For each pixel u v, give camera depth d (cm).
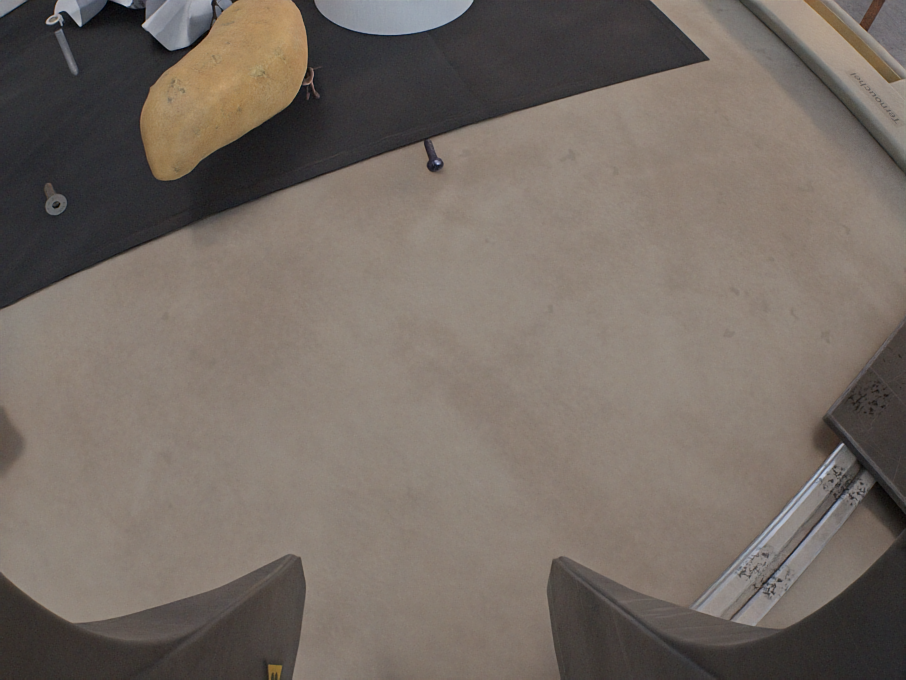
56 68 37.1
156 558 24.8
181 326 29.4
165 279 30.4
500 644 24.0
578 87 36.8
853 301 31.4
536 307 30.4
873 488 27.0
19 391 27.6
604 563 25.5
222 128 27.1
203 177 32.9
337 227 32.0
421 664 23.6
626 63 38.0
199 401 27.8
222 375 28.4
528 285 30.9
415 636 24.1
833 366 29.7
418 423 27.8
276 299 30.1
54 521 25.1
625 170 34.3
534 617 24.5
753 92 37.8
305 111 35.2
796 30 39.6
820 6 42.9
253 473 26.6
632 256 31.9
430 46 37.8
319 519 25.9
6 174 33.1
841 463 25.4
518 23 39.3
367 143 34.2
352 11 36.9
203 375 28.4
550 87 36.7
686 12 41.1
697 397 28.7
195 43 37.8
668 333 30.1
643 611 9.4
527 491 26.7
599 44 38.7
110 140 34.1
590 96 36.7
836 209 34.0
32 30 39.2
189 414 27.6
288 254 31.2
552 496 26.6
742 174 34.6
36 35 38.9
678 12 41.0
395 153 34.2
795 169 35.1
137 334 29.1
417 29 38.0
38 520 25.1
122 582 24.3
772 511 26.5
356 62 37.0
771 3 40.9
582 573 12.3
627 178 34.0
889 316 31.1
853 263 32.4
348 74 36.5
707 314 30.6
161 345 28.9
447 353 29.3
